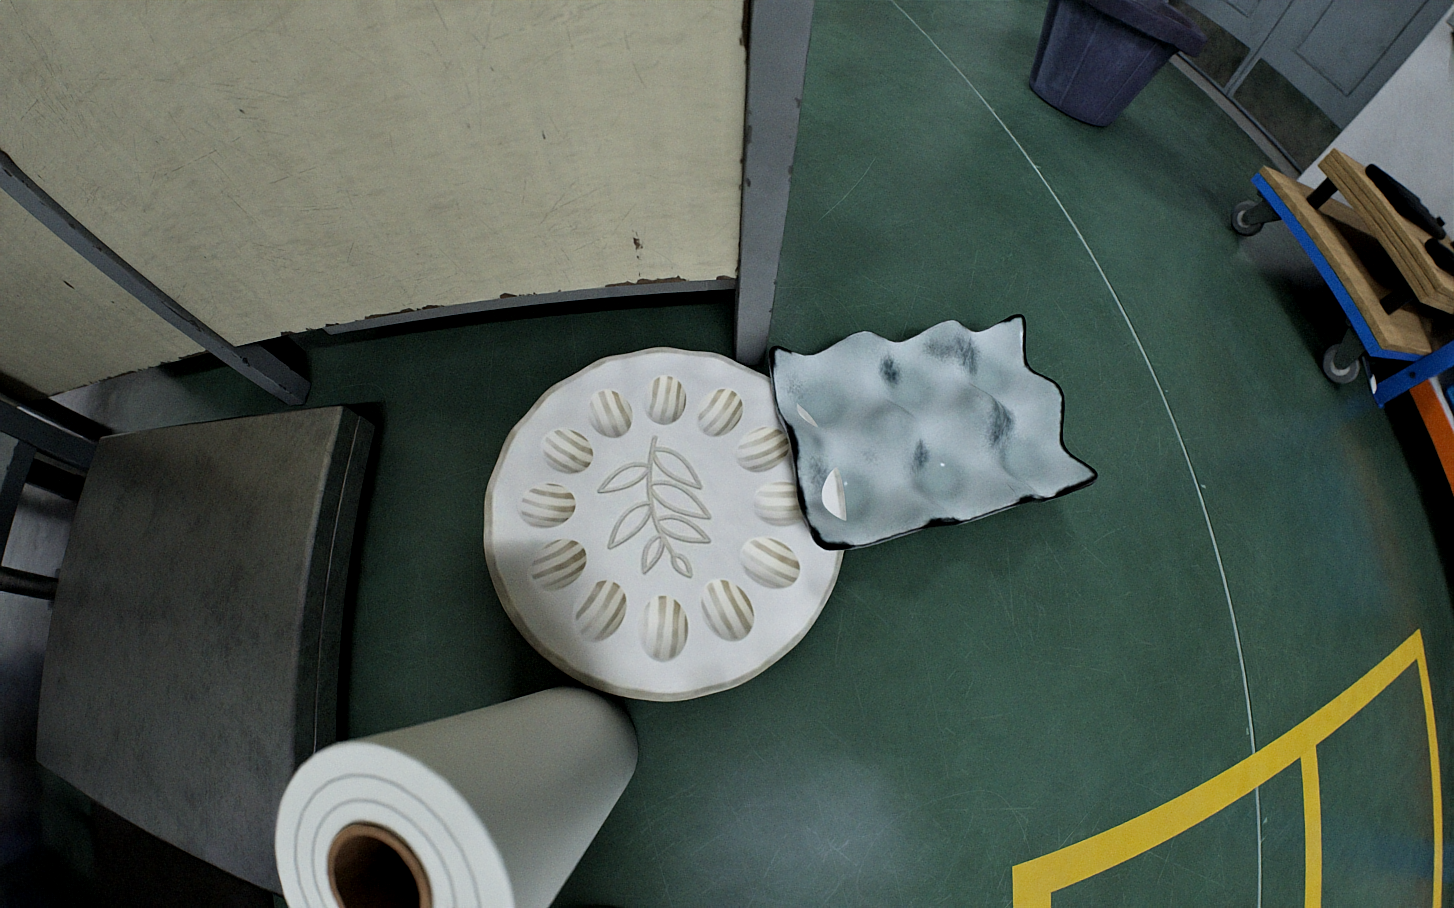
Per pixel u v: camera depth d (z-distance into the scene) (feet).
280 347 1.448
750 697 1.134
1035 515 1.318
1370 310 1.180
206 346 1.069
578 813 0.578
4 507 0.814
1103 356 1.569
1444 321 1.267
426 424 1.452
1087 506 1.325
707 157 0.833
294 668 0.892
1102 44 1.840
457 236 0.943
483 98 0.657
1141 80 1.941
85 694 0.754
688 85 0.688
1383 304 1.192
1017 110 2.358
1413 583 1.066
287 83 0.523
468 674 1.142
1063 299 1.682
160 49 0.367
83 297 0.745
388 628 1.182
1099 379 1.524
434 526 1.312
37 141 0.351
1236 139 2.738
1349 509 1.263
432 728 0.505
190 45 0.389
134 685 0.801
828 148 2.046
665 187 0.895
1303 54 2.131
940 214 1.862
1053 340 1.592
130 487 1.069
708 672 1.094
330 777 0.373
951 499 1.274
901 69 2.492
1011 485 1.165
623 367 1.435
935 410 1.350
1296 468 1.359
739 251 1.087
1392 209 1.041
